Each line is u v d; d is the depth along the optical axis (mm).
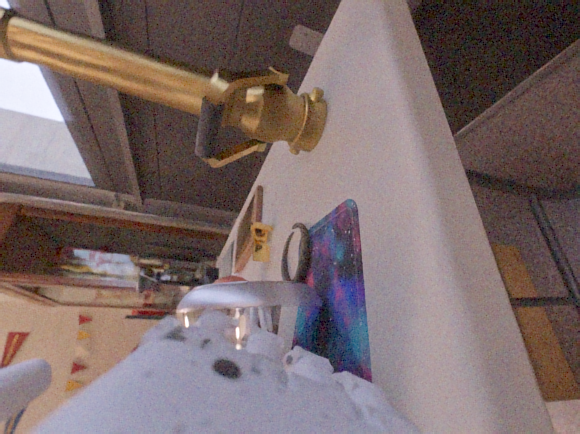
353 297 199
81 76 254
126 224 1740
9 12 227
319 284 253
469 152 956
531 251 733
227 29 657
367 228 199
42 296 1854
